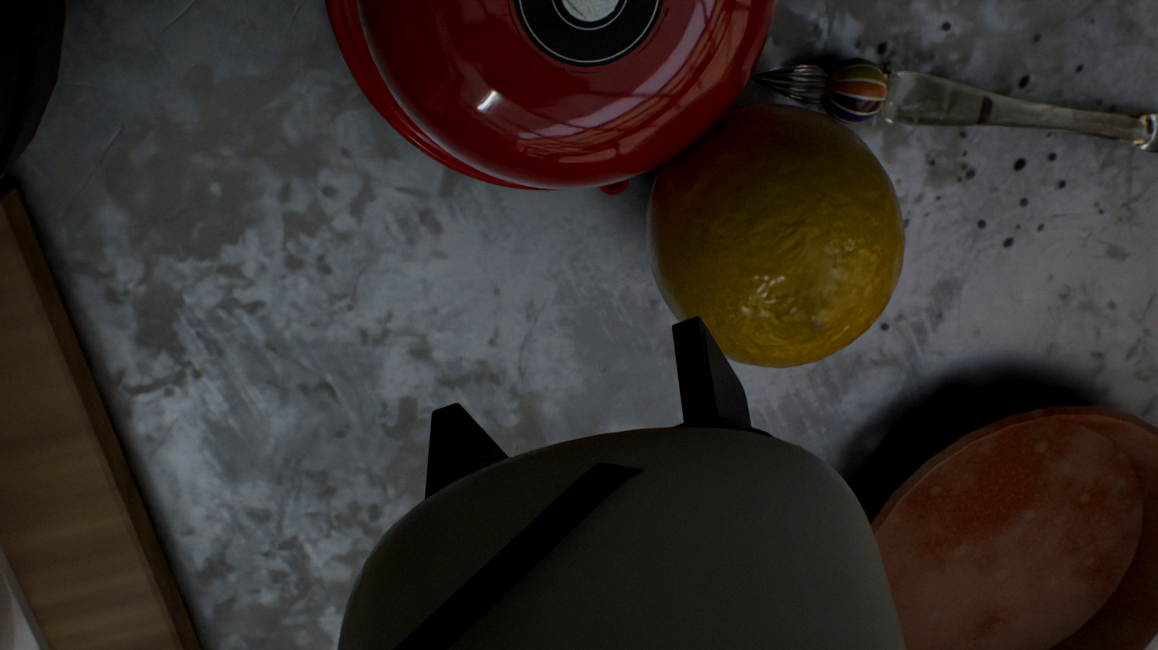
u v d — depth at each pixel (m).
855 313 0.256
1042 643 0.393
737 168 0.253
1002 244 0.333
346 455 0.325
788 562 0.118
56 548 0.303
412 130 0.284
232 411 0.314
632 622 0.112
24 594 0.307
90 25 0.268
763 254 0.248
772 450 0.130
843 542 0.123
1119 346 0.355
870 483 0.360
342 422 0.321
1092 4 0.307
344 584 0.343
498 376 0.323
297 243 0.297
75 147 0.278
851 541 0.125
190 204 0.289
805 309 0.249
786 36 0.297
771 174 0.250
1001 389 0.354
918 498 0.358
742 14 0.243
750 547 0.118
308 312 0.306
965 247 0.331
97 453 0.294
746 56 0.250
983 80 0.311
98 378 0.303
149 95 0.276
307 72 0.280
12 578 0.302
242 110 0.281
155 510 0.322
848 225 0.248
